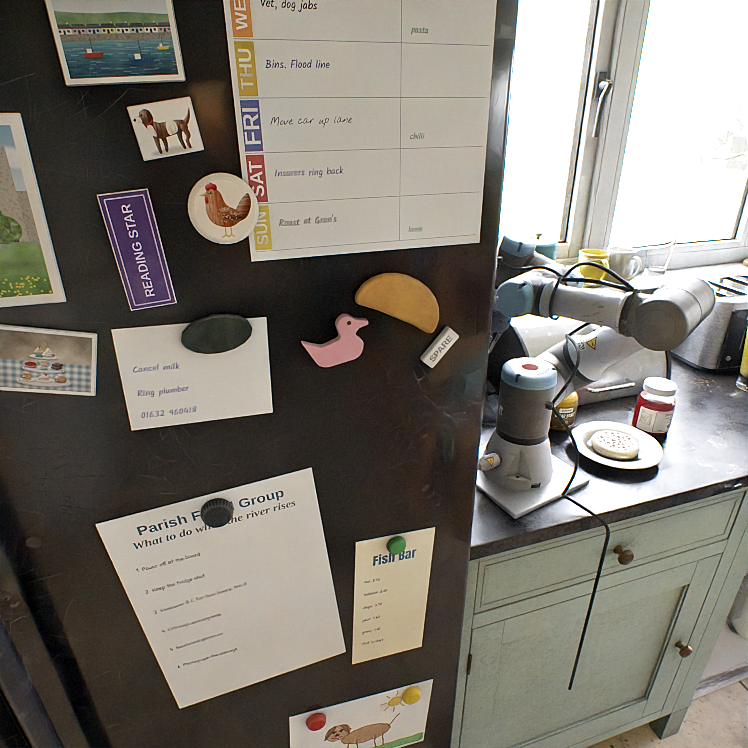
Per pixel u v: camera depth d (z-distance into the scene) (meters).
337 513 0.574
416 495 0.598
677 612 1.123
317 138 0.409
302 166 0.415
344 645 0.668
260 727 0.688
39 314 0.403
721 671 1.441
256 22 0.366
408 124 0.426
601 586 0.986
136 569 0.525
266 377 0.481
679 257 1.656
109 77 0.350
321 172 0.421
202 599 0.567
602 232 1.530
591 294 0.775
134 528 0.505
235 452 0.505
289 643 0.636
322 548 0.588
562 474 0.941
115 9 0.336
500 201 0.480
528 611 0.948
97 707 0.588
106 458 0.468
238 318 0.444
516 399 0.854
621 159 1.450
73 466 0.462
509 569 0.883
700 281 0.778
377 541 0.609
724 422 1.113
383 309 0.474
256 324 0.457
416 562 0.643
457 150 0.446
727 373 1.327
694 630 1.176
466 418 0.573
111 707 0.595
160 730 0.634
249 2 0.360
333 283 0.464
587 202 1.489
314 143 0.410
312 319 0.472
